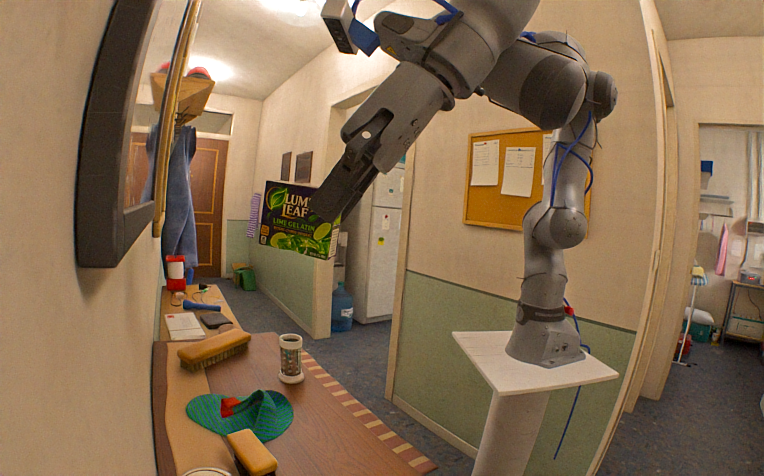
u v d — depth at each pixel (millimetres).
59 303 95
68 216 111
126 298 294
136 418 235
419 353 1780
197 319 1019
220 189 4451
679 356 2273
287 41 2721
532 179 1256
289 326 3096
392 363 1952
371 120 285
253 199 4383
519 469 711
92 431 104
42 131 72
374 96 280
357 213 3424
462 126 1568
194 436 334
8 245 54
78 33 81
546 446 1113
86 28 87
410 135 308
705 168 2042
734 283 2467
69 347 100
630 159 933
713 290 2907
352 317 3473
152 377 447
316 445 375
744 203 2564
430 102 289
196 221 4275
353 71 2443
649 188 881
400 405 1881
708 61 1414
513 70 336
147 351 457
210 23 2237
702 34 1369
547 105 325
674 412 1525
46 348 75
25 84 51
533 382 604
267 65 3289
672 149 1534
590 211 1065
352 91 2416
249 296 3888
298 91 3408
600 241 1032
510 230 1352
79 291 127
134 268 379
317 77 3009
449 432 1553
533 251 754
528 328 713
